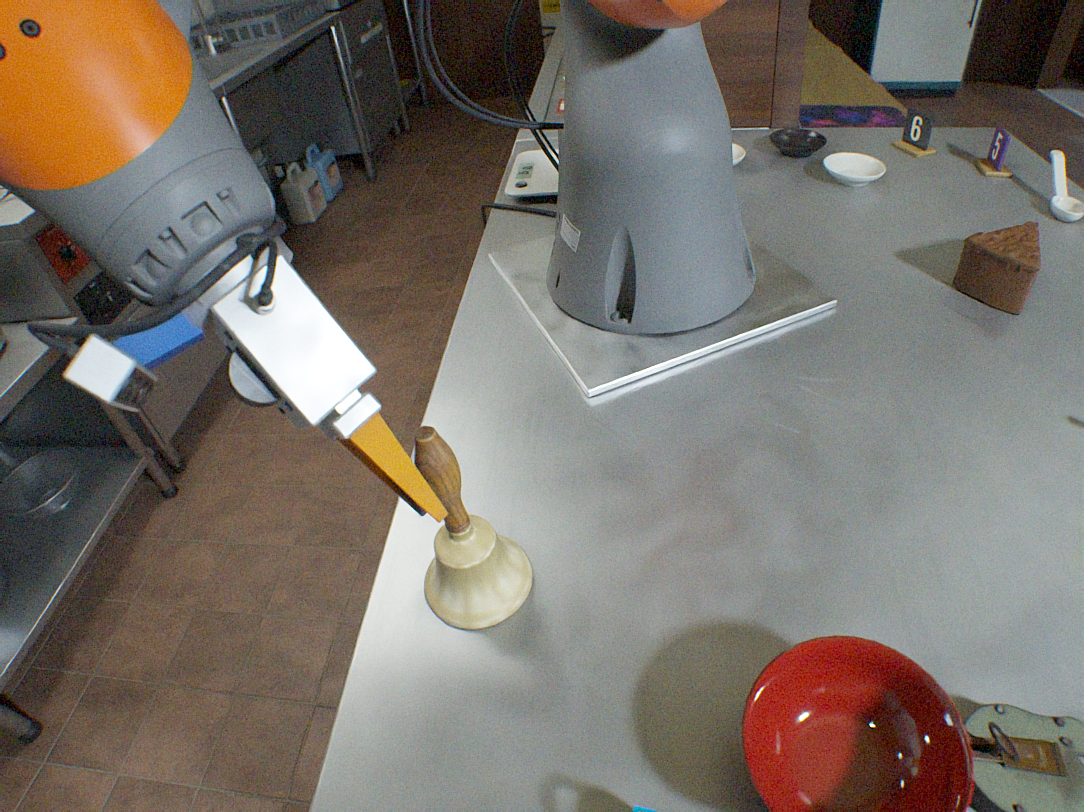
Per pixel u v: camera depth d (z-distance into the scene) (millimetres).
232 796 1128
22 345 1318
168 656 1367
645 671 409
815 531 472
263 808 1109
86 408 1611
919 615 410
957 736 303
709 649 415
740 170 950
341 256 2694
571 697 401
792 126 1070
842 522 475
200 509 1701
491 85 4100
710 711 384
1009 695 361
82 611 1476
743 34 974
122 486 1557
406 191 3126
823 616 421
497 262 795
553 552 487
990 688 366
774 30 964
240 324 309
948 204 824
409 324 2248
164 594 1498
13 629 1255
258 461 1820
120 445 1708
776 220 825
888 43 3328
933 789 303
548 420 593
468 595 439
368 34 3096
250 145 2206
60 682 1333
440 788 365
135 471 1598
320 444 1845
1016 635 388
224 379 2138
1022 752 316
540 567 478
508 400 619
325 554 1551
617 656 419
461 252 2589
